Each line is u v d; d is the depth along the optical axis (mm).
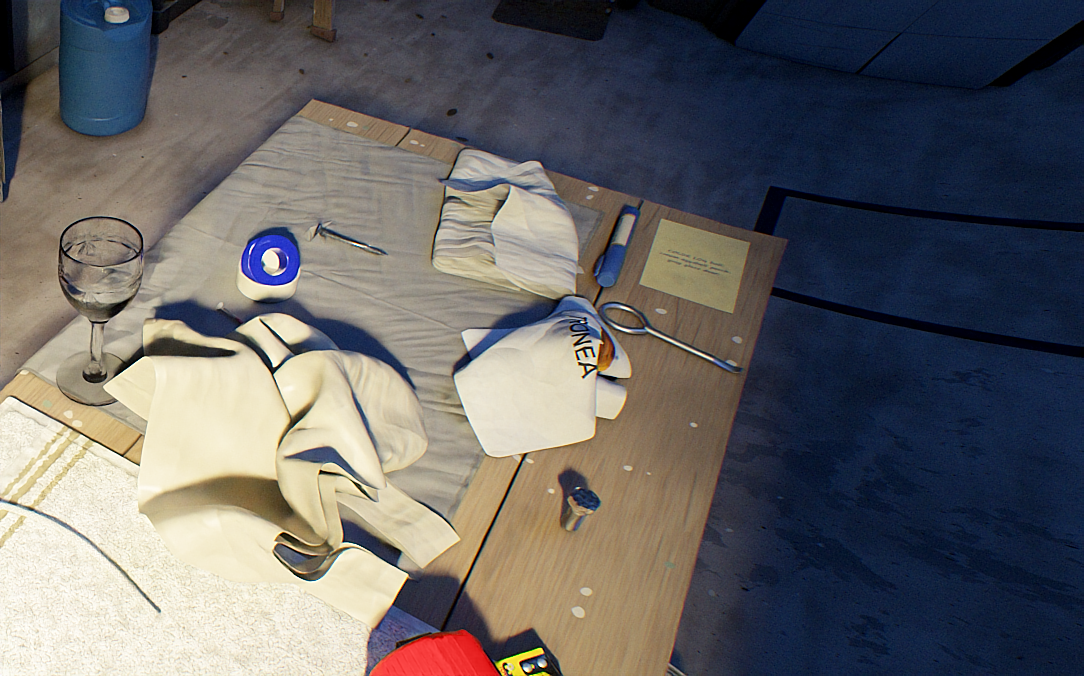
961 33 2583
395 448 646
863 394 1797
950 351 1878
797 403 1781
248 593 606
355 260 870
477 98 2690
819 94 2638
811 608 1467
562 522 641
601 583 610
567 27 3024
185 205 2328
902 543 1558
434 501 662
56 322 2008
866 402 1782
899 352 1878
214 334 798
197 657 574
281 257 831
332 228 908
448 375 755
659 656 571
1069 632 1470
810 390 1806
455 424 715
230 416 632
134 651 578
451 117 2613
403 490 670
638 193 2316
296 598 603
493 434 700
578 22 3050
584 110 2628
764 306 809
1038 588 1515
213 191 960
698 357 764
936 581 1511
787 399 1789
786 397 1793
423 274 852
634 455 689
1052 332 1912
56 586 613
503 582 613
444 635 511
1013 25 2539
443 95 2708
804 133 2494
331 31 2962
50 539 641
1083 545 1574
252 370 628
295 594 605
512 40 2968
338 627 587
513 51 2910
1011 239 2122
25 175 2452
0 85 2725
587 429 689
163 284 850
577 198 937
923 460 1682
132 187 2396
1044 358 1862
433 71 2820
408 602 604
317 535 558
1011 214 2185
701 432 704
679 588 606
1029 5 2525
